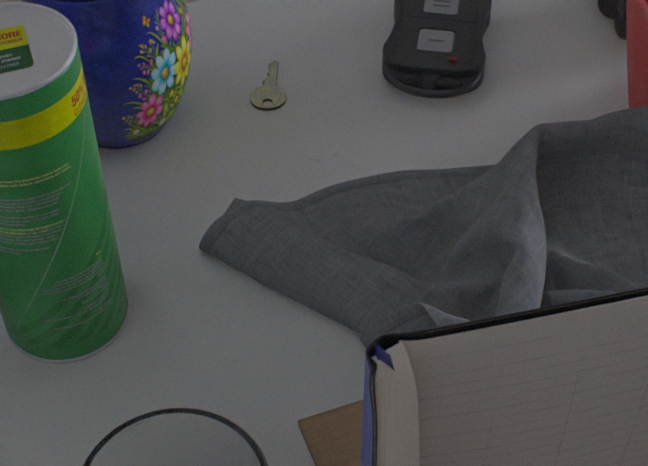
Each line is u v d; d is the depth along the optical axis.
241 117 0.736
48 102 0.490
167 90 0.681
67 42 0.503
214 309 0.629
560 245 0.656
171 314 0.626
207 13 0.812
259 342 0.613
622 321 0.360
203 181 0.696
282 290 0.627
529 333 0.353
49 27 0.511
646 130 0.668
